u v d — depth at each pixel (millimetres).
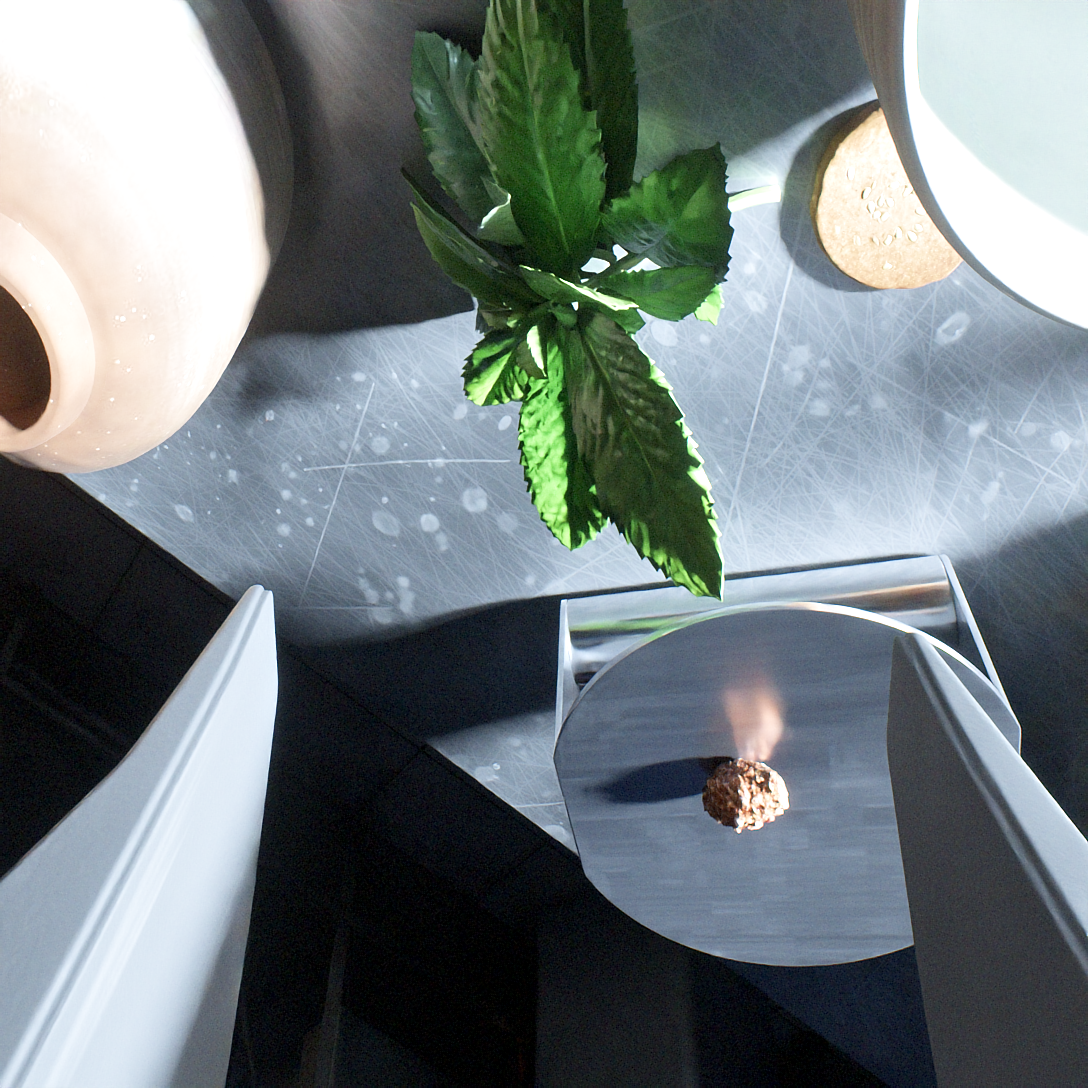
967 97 220
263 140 268
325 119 291
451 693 399
